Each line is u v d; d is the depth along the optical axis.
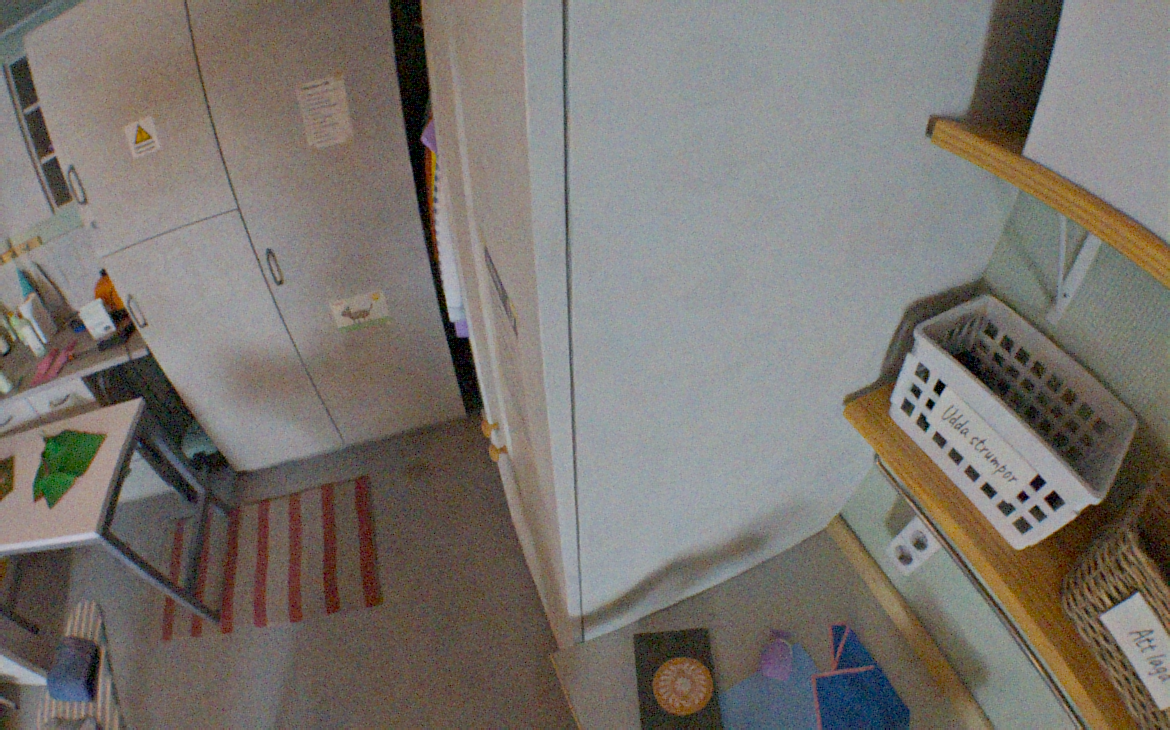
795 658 0.690
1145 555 0.196
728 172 0.253
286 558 1.625
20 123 0.754
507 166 0.257
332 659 1.347
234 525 1.697
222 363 1.492
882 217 0.334
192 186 1.097
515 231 0.277
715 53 0.204
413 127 1.829
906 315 0.454
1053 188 0.205
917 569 0.680
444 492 1.954
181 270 1.224
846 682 0.635
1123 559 0.218
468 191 0.516
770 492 0.597
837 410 0.522
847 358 0.451
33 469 0.937
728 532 0.631
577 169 0.219
